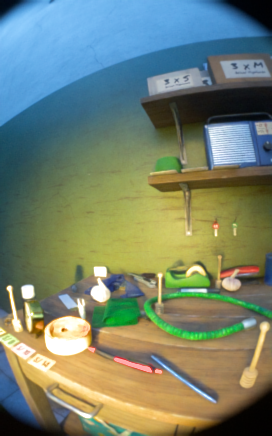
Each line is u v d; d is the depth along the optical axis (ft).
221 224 1.910
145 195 2.312
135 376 0.660
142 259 2.319
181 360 0.738
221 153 1.430
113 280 2.029
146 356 0.809
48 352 0.822
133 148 2.386
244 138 1.329
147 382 0.613
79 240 2.753
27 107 3.520
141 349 0.876
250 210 1.761
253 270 1.521
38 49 3.628
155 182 1.595
